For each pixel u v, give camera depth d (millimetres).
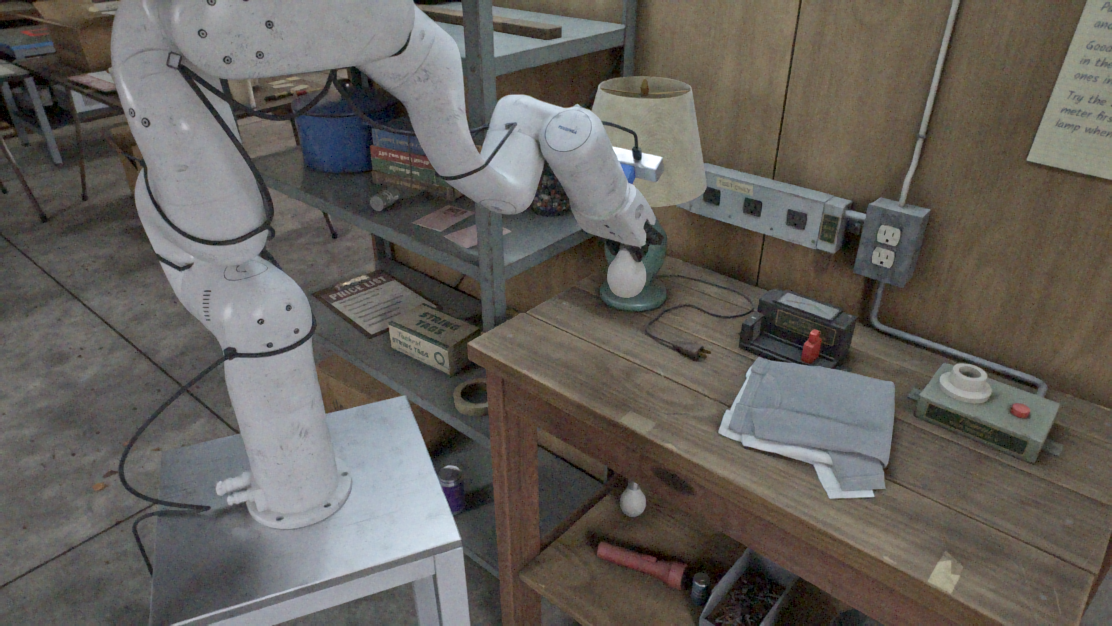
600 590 1496
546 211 1534
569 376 1167
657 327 1293
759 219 1321
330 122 1656
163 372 2706
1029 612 793
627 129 939
